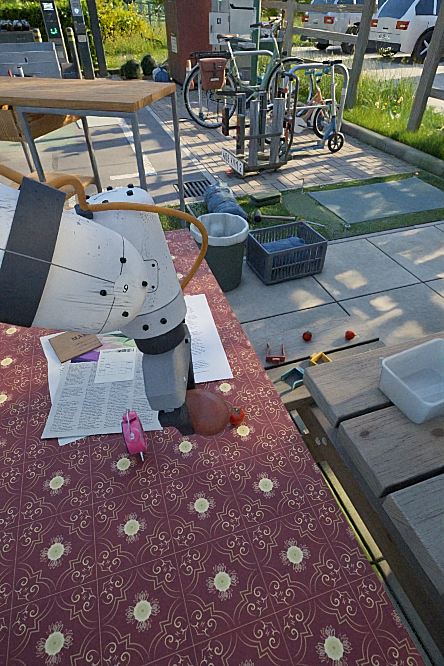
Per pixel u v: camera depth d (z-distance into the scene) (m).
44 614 0.476
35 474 0.616
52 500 0.584
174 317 0.385
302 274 2.342
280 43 5.552
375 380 0.735
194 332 0.874
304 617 0.472
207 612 0.477
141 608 0.480
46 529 0.552
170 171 3.820
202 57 4.588
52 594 0.492
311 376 0.744
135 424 0.610
